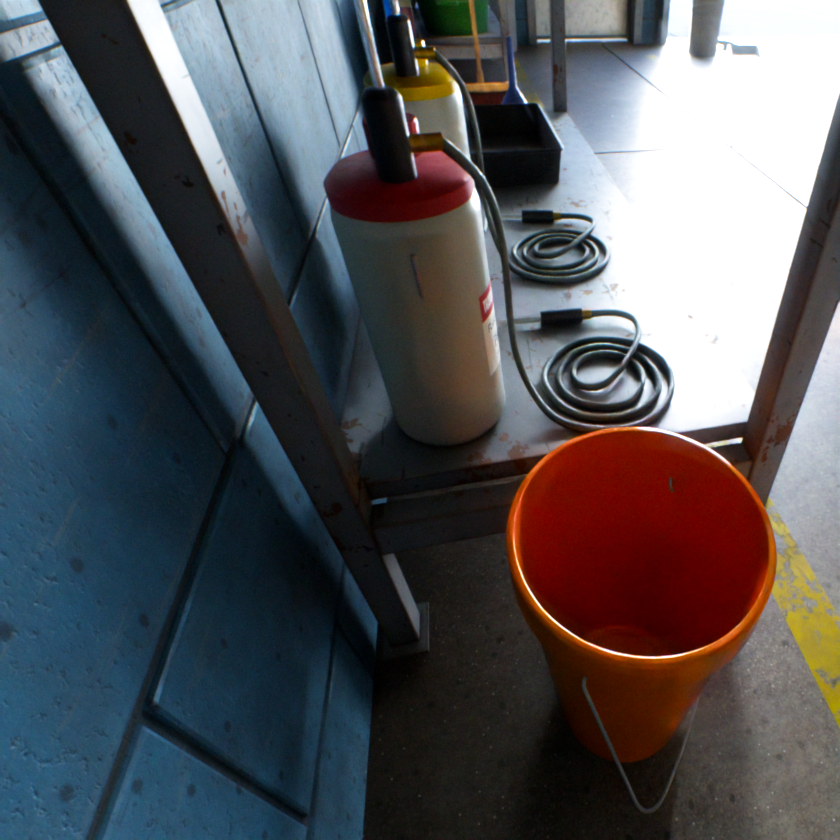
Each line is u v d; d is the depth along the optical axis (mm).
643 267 853
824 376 1081
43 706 210
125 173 308
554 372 654
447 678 641
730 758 587
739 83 2963
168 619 296
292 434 417
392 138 378
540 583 513
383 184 396
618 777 571
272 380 382
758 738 602
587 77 2982
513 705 621
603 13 3737
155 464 297
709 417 602
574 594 609
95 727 233
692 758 586
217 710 322
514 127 1313
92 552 245
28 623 209
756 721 614
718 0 3306
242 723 346
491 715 612
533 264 838
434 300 442
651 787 565
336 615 551
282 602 428
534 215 951
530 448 560
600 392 628
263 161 522
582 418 588
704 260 1433
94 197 279
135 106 265
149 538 284
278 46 617
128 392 284
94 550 246
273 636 405
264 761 367
